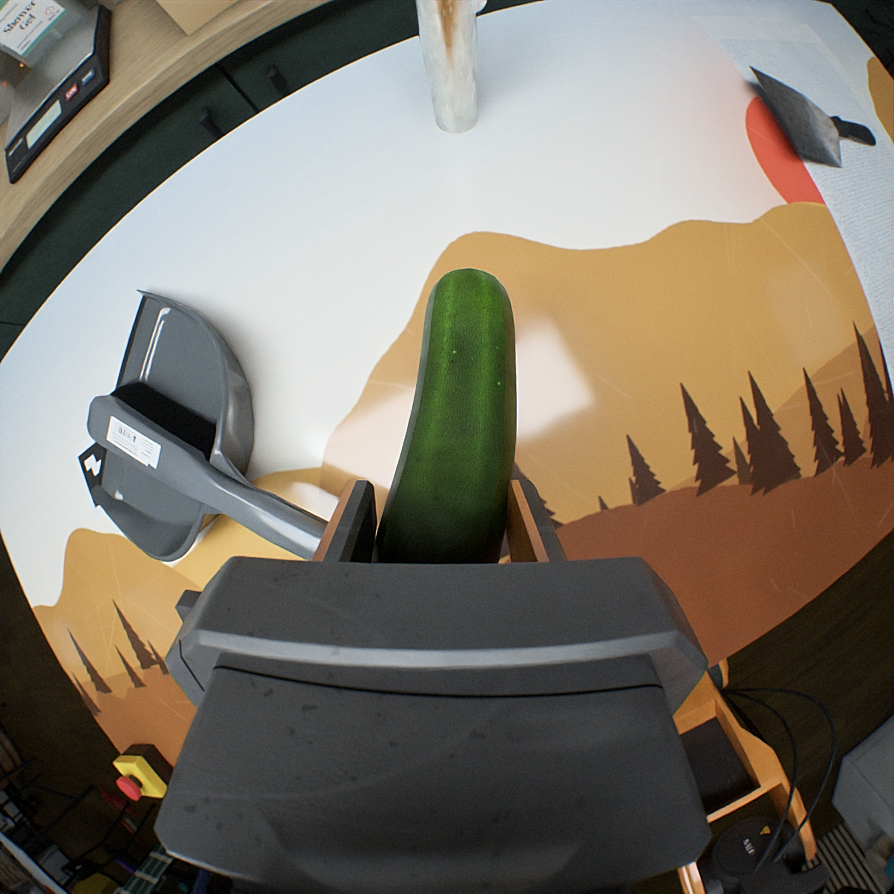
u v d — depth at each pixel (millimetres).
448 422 149
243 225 340
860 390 287
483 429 148
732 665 1118
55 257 418
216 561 371
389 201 325
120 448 285
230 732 50
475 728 54
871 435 288
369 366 338
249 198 338
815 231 279
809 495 303
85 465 384
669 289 306
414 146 318
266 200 336
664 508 322
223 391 283
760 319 298
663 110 288
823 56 235
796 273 288
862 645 1040
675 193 297
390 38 368
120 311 363
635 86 288
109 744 1511
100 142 291
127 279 359
